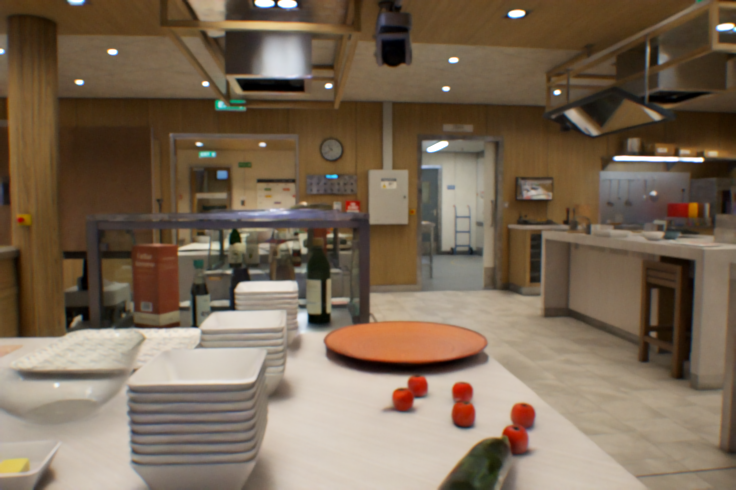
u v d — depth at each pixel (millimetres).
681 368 3694
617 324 4885
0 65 5229
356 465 562
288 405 733
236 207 12583
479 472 455
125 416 688
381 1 3412
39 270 3677
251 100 7143
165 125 7038
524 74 5777
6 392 769
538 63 5320
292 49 3947
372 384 820
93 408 714
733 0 3295
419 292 7510
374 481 528
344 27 3045
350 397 764
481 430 649
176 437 474
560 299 5820
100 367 832
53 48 3699
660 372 3849
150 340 1052
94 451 587
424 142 11151
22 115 3584
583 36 4093
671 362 4092
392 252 7493
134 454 475
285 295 997
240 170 12538
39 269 3677
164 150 7057
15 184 3625
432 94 6856
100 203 4495
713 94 4466
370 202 7268
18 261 3660
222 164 12483
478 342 995
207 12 3585
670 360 4146
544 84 6249
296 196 7281
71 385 805
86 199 4491
